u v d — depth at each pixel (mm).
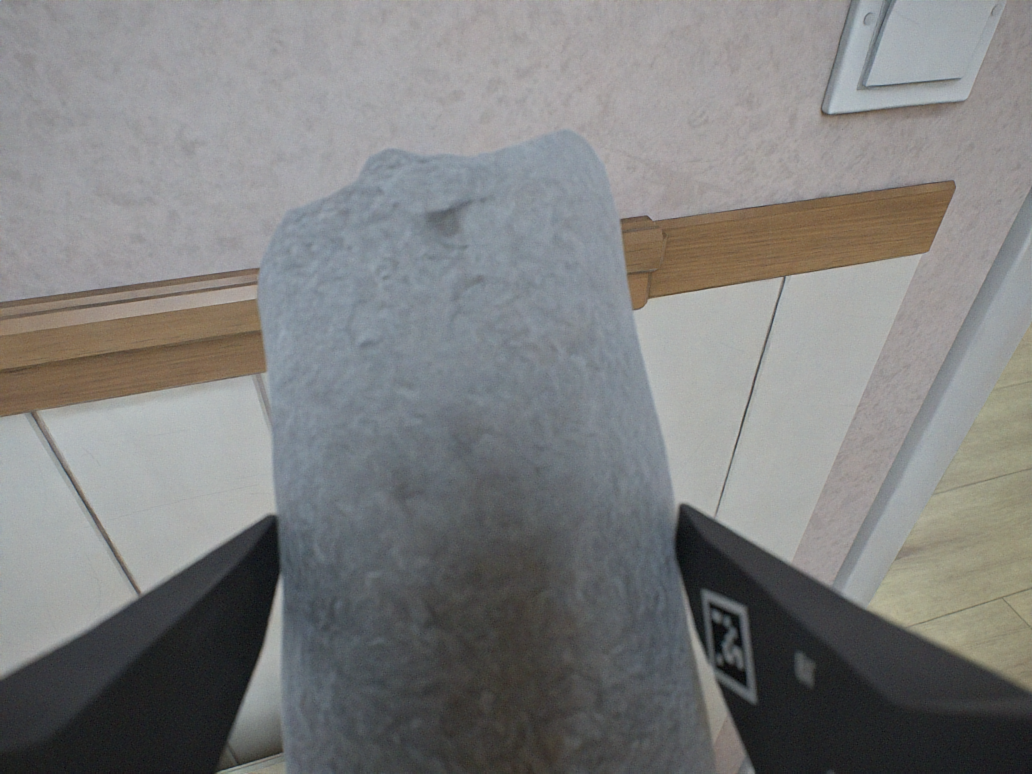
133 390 295
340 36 249
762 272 369
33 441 307
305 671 112
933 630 1237
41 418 302
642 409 125
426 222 115
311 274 120
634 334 132
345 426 112
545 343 113
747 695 100
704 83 301
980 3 302
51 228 260
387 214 116
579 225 124
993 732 59
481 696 100
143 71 238
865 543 592
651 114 303
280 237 124
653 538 119
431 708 100
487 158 119
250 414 333
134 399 309
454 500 106
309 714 111
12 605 362
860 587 638
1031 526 1423
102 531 355
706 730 120
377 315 113
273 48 245
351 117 267
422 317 112
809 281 389
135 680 79
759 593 95
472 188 117
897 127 346
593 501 111
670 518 128
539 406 110
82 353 269
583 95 288
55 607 372
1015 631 1237
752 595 97
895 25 298
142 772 81
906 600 1285
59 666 78
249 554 106
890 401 492
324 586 111
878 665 77
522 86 279
